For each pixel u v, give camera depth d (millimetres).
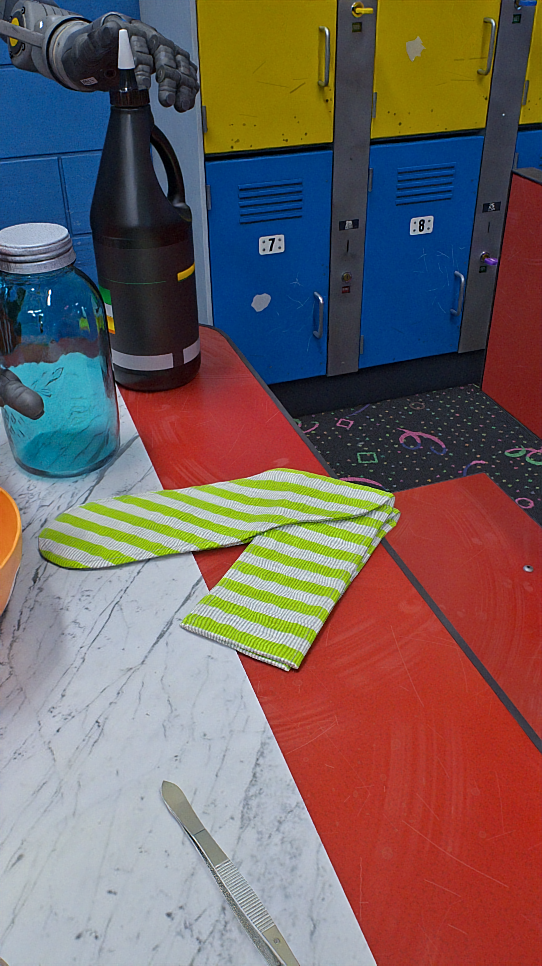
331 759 429
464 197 2000
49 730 444
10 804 408
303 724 448
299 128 1778
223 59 1654
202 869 379
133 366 745
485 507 1102
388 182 1913
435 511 1096
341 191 1888
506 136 1956
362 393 2241
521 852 386
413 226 1993
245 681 471
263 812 403
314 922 358
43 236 567
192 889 371
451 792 412
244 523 584
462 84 1850
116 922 359
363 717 451
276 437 694
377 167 1885
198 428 707
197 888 371
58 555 557
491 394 1068
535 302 944
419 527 1068
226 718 450
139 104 650
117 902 367
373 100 1798
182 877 376
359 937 353
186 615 516
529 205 920
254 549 561
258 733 441
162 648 493
